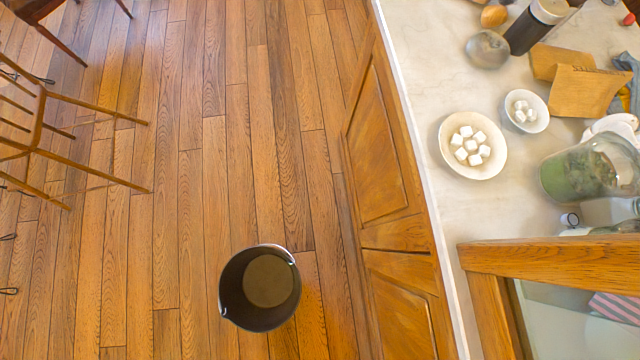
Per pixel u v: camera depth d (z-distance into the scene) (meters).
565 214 0.397
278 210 1.310
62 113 1.456
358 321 1.162
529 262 0.245
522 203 0.407
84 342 1.104
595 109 0.418
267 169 1.371
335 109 1.479
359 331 1.149
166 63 1.563
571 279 0.200
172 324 1.142
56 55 1.584
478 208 0.404
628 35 0.527
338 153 1.402
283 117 1.460
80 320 1.132
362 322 1.161
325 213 1.309
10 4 1.084
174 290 1.187
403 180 0.600
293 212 1.308
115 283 1.187
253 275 1.211
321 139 1.424
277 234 1.275
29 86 0.868
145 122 1.402
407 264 0.601
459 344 0.360
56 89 1.505
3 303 1.140
